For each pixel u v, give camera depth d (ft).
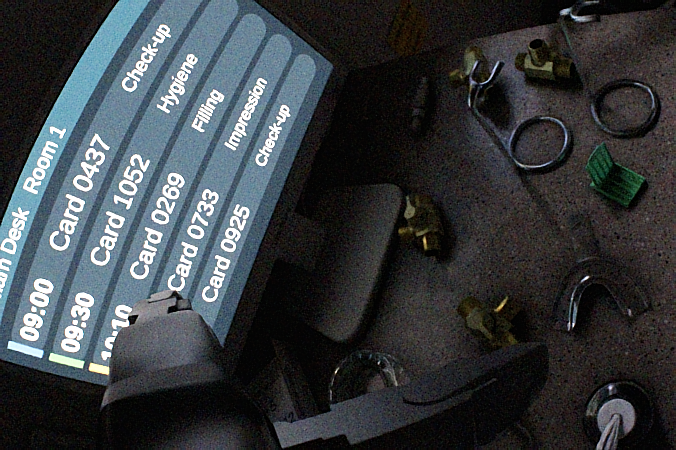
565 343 0.833
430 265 1.230
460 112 1.379
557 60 1.049
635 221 0.802
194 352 0.306
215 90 1.119
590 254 0.863
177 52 1.023
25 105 1.143
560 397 0.787
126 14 0.905
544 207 1.012
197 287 1.143
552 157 1.043
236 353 1.253
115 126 0.936
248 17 1.157
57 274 0.866
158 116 1.013
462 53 1.486
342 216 1.570
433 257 1.233
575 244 0.902
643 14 0.915
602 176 0.883
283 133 1.299
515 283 0.996
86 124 0.883
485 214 1.150
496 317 0.908
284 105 1.289
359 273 1.381
